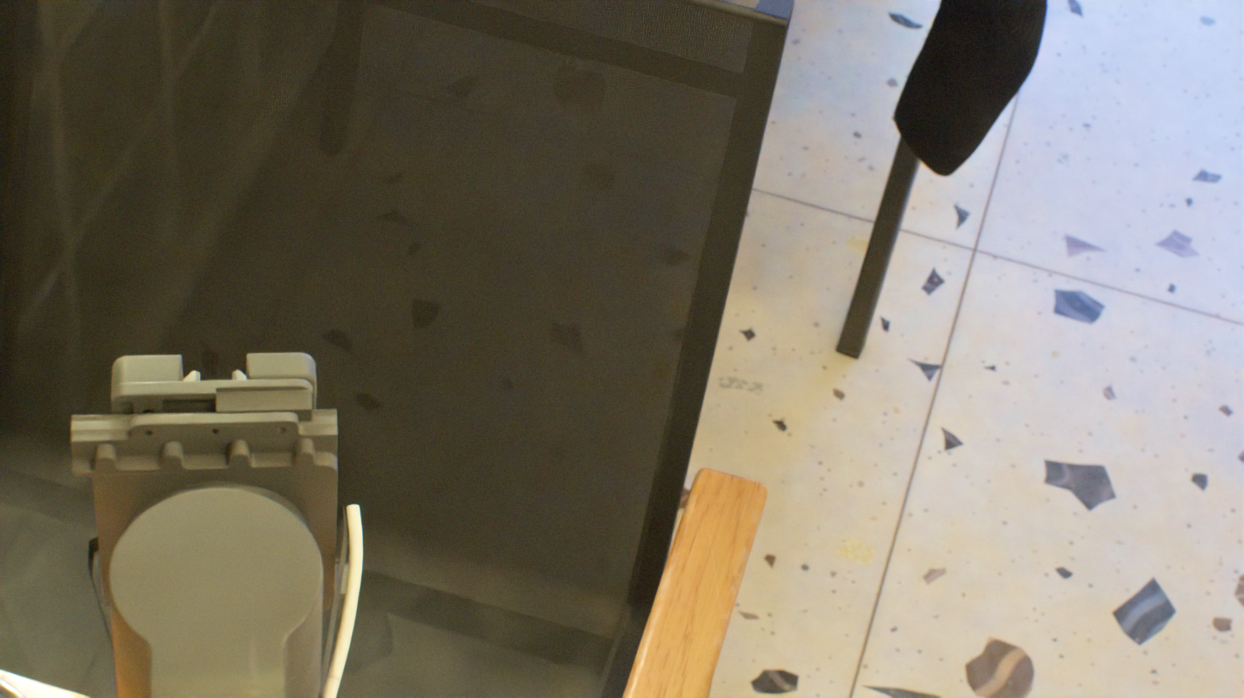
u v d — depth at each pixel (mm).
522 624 1693
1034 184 2619
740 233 1555
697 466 2339
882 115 2662
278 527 715
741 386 2406
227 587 700
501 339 1624
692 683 1403
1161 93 2727
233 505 718
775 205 2562
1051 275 2539
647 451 1636
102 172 1622
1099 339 2491
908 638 2240
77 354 1699
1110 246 2573
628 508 1662
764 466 2347
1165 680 2240
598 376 1618
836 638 2233
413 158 1572
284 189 1604
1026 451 2390
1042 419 2418
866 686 2204
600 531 1677
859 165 2611
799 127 2638
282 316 1654
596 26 1495
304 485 809
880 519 2322
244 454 795
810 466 2353
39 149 1621
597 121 1528
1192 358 2487
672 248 1558
